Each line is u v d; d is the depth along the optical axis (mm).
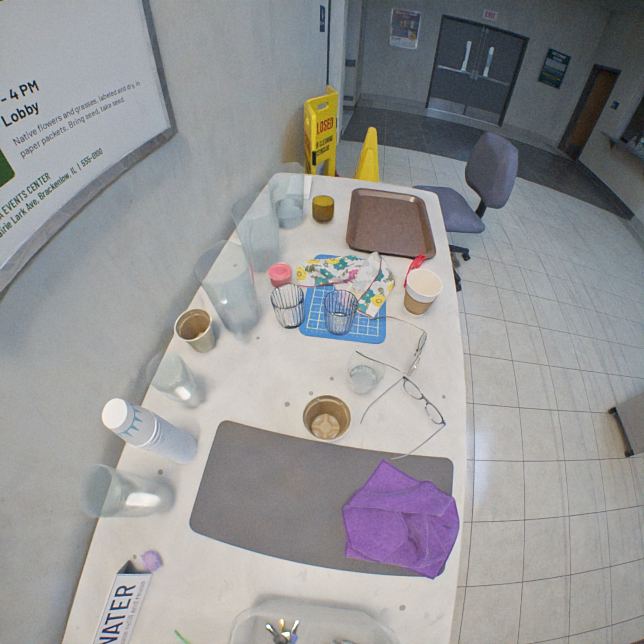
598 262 2146
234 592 359
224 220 943
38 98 219
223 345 681
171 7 366
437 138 3766
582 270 2039
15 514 249
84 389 435
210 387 614
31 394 312
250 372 641
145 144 457
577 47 3031
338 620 335
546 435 1199
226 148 823
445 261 883
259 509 460
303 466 516
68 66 238
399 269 851
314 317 735
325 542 426
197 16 448
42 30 175
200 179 732
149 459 501
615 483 974
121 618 271
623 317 1711
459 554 402
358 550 402
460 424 569
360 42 3628
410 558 375
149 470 487
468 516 999
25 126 218
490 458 1156
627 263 2205
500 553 875
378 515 449
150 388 601
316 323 724
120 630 260
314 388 623
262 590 367
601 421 1207
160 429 397
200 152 690
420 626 320
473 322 1649
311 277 810
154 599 328
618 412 1146
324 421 575
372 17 3812
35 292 312
